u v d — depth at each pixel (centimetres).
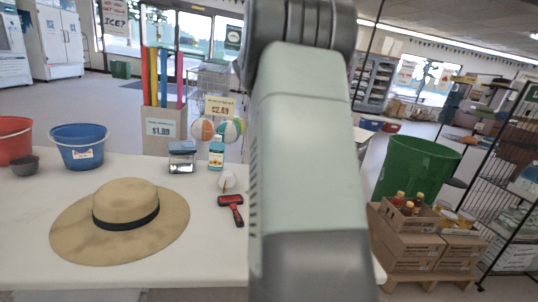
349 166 15.8
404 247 139.5
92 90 497.4
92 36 668.2
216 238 72.2
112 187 69.4
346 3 19.4
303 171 14.8
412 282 161.3
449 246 145.7
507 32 546.7
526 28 493.0
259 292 13.3
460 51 844.5
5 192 75.3
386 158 229.8
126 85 599.9
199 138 246.1
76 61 560.3
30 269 53.8
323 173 15.2
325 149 15.8
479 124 322.1
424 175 194.3
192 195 90.7
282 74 16.8
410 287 157.0
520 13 417.7
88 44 674.3
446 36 698.4
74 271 55.1
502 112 305.7
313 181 14.8
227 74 469.9
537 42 584.9
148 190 71.3
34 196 75.8
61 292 88.6
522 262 164.0
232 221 80.7
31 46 459.8
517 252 156.8
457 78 447.8
